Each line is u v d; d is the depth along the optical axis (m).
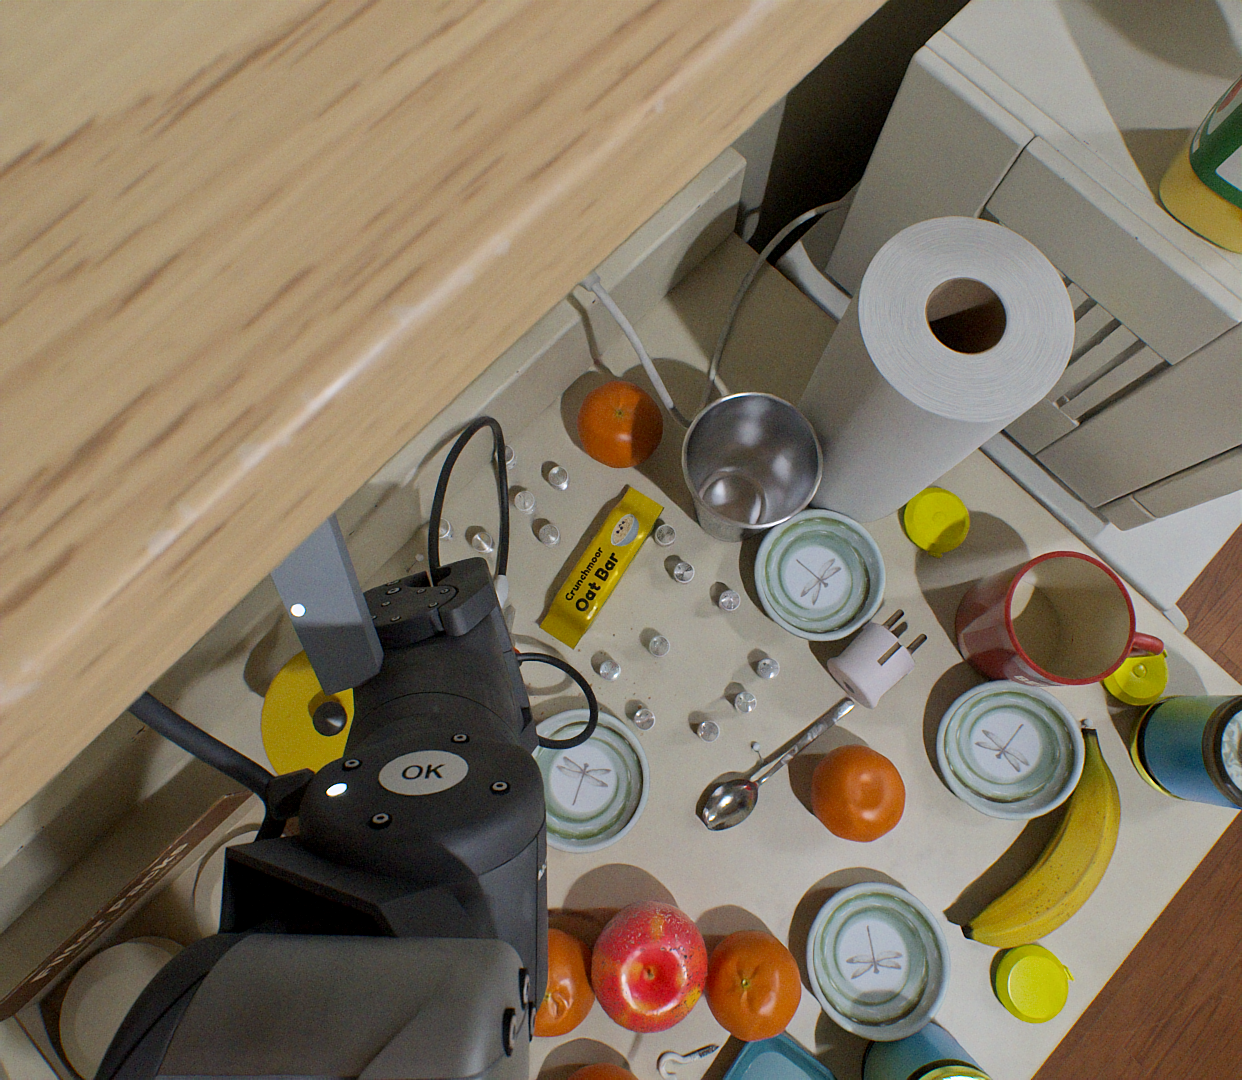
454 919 0.186
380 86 0.075
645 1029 0.494
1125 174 0.457
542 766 0.575
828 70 0.667
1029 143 0.461
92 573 0.066
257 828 0.573
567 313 0.555
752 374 0.644
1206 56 0.472
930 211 0.556
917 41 0.782
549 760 0.577
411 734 0.247
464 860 0.195
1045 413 0.626
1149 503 0.611
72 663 0.067
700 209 0.578
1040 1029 0.554
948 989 0.558
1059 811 0.582
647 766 0.563
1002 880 0.572
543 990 0.229
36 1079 0.542
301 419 0.069
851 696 0.589
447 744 0.235
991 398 0.398
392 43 0.076
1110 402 0.580
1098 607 0.550
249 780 0.217
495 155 0.073
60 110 0.074
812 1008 0.555
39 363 0.069
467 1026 0.142
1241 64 0.472
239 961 0.155
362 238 0.072
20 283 0.071
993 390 0.399
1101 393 0.562
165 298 0.070
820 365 0.498
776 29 0.081
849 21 0.093
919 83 0.482
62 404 0.068
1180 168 0.431
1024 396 0.399
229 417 0.068
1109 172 0.457
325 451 0.074
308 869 0.186
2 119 0.074
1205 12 0.478
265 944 0.162
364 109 0.074
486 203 0.072
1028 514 0.624
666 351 0.647
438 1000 0.147
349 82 0.075
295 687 0.471
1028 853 0.576
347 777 0.217
